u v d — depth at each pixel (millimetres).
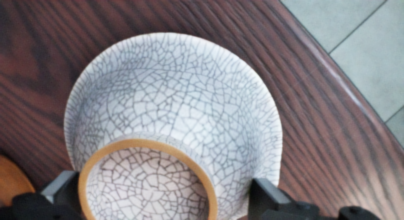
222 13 182
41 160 226
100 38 192
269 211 98
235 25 184
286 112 200
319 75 190
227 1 179
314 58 187
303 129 203
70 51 196
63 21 189
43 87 205
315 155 208
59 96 207
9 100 211
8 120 216
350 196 218
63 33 192
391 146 203
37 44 195
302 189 218
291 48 186
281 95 196
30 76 203
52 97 207
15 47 197
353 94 193
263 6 179
